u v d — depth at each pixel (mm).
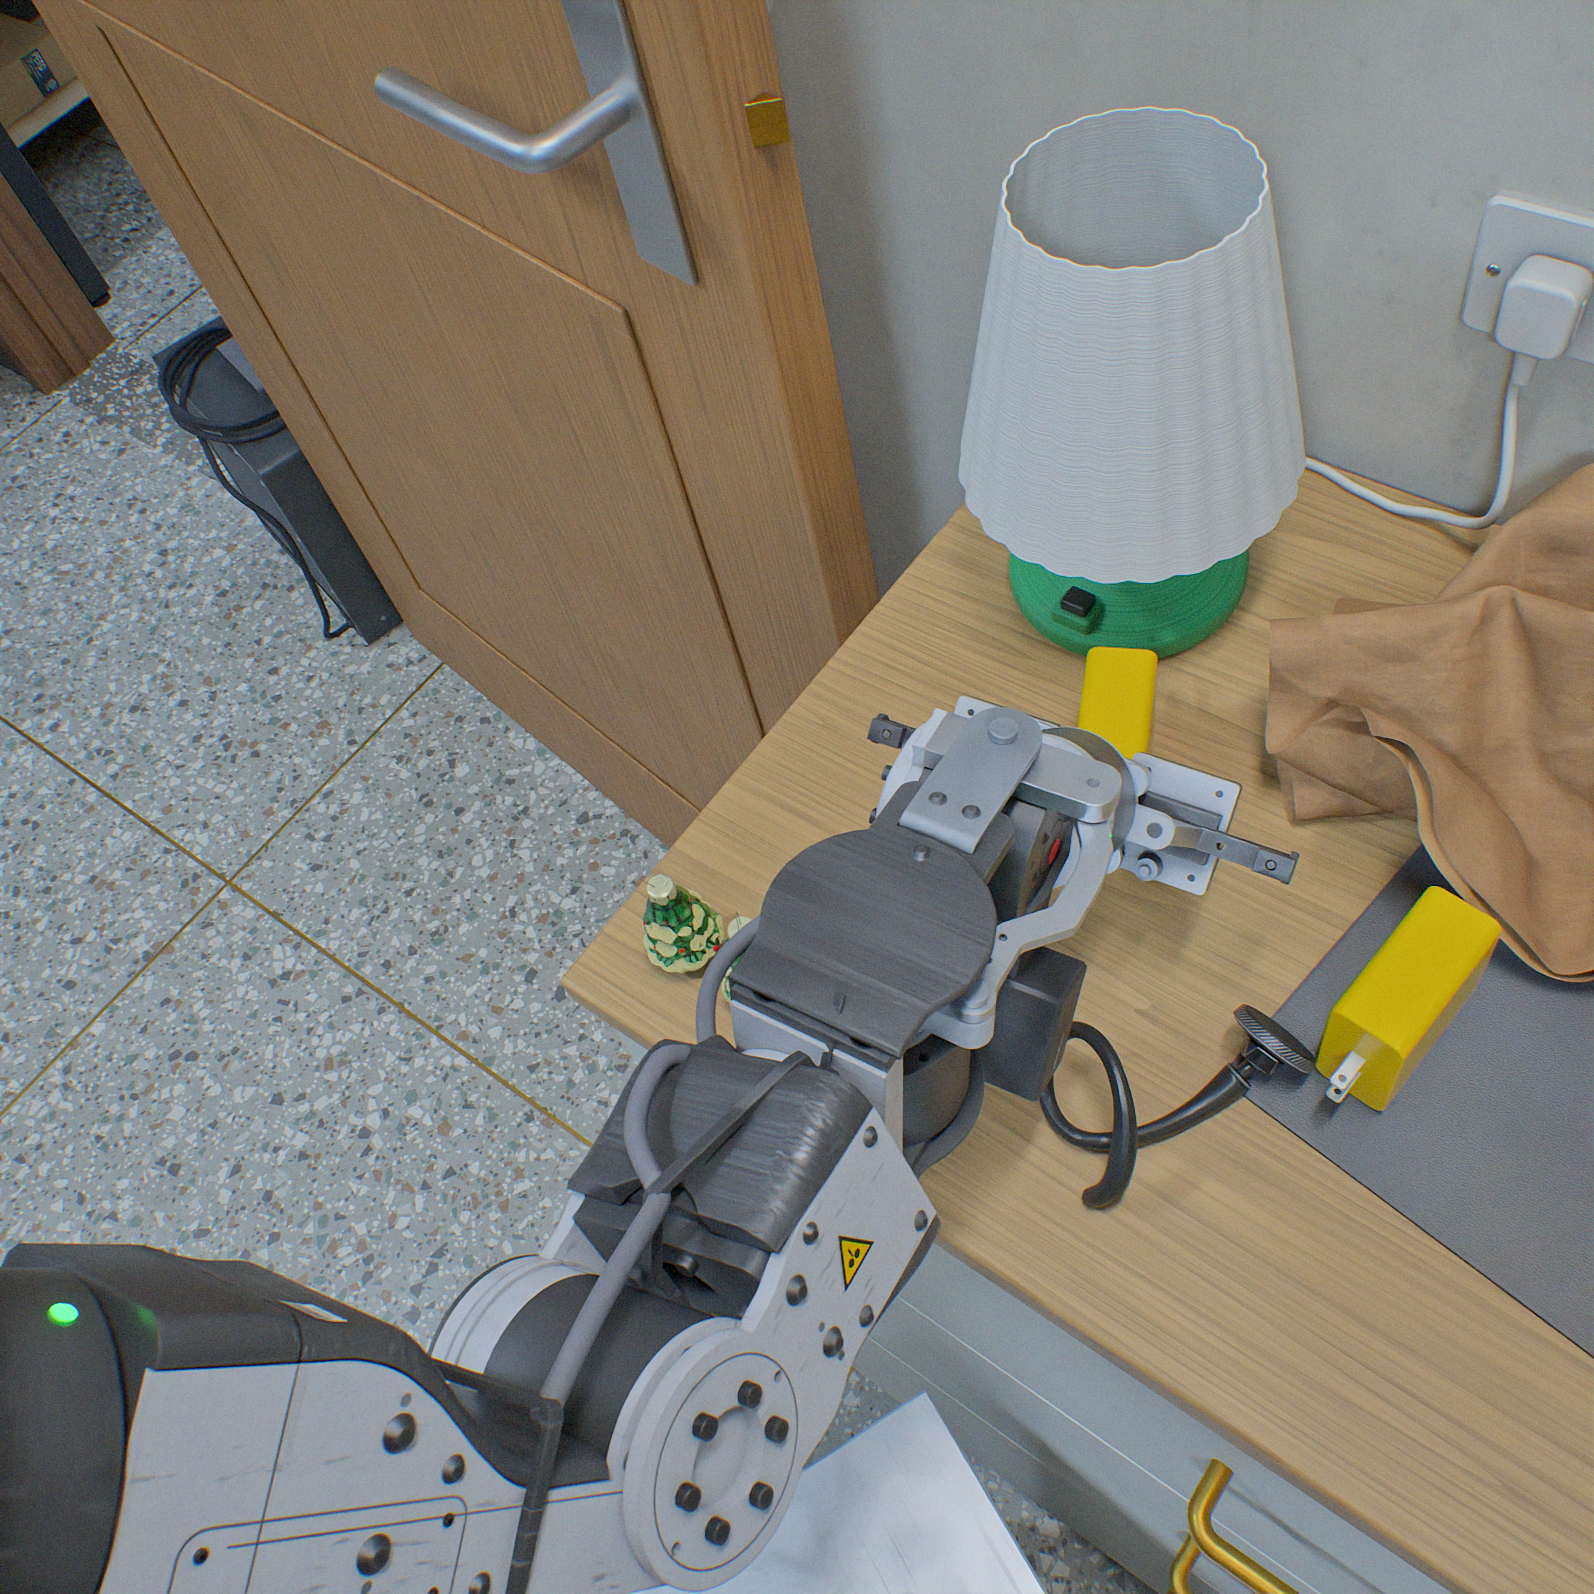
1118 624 741
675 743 1337
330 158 964
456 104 677
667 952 677
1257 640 749
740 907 713
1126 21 693
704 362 790
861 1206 386
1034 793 463
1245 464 641
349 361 1258
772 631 983
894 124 829
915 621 791
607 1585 333
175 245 2455
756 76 632
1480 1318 564
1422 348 728
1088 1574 1210
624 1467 336
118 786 1835
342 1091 1557
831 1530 824
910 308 936
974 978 406
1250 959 657
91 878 1763
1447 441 761
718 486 887
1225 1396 564
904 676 772
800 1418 370
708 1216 372
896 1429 847
